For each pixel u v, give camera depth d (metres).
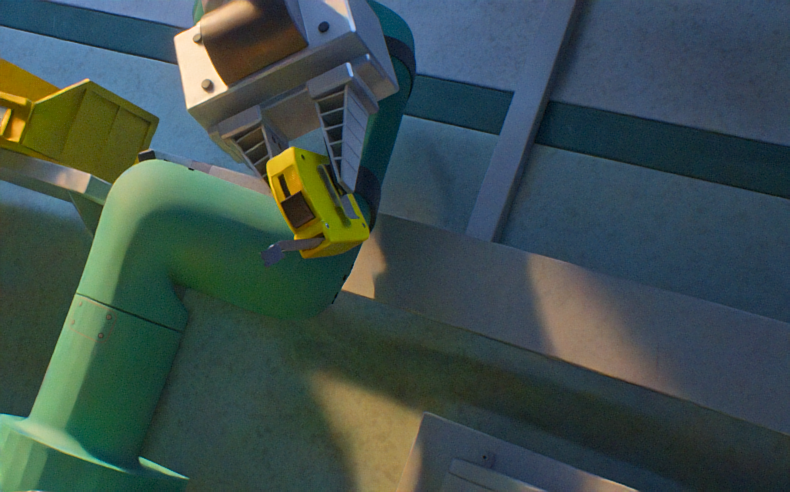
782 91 0.973
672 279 0.982
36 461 0.920
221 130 0.760
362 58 0.744
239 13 0.747
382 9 1.065
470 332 1.060
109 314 0.947
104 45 1.368
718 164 0.985
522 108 1.073
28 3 1.448
